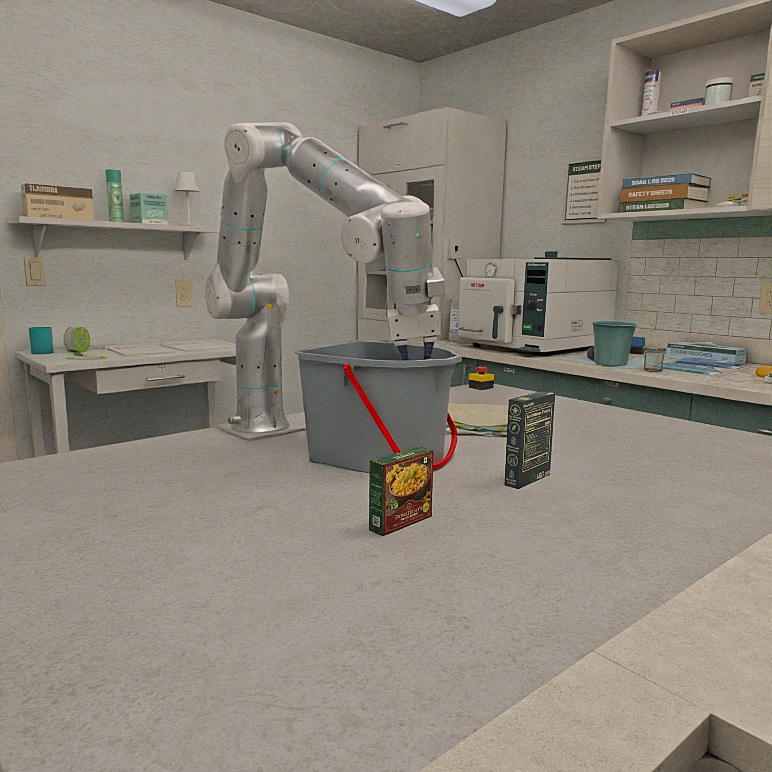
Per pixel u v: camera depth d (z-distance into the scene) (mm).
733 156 2581
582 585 972
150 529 1149
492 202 3386
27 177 2591
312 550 1072
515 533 1152
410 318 1376
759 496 1362
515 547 1096
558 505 1289
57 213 2551
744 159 2553
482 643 820
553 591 952
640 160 2848
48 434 2783
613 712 572
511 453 1374
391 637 830
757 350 2590
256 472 1460
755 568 848
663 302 2860
